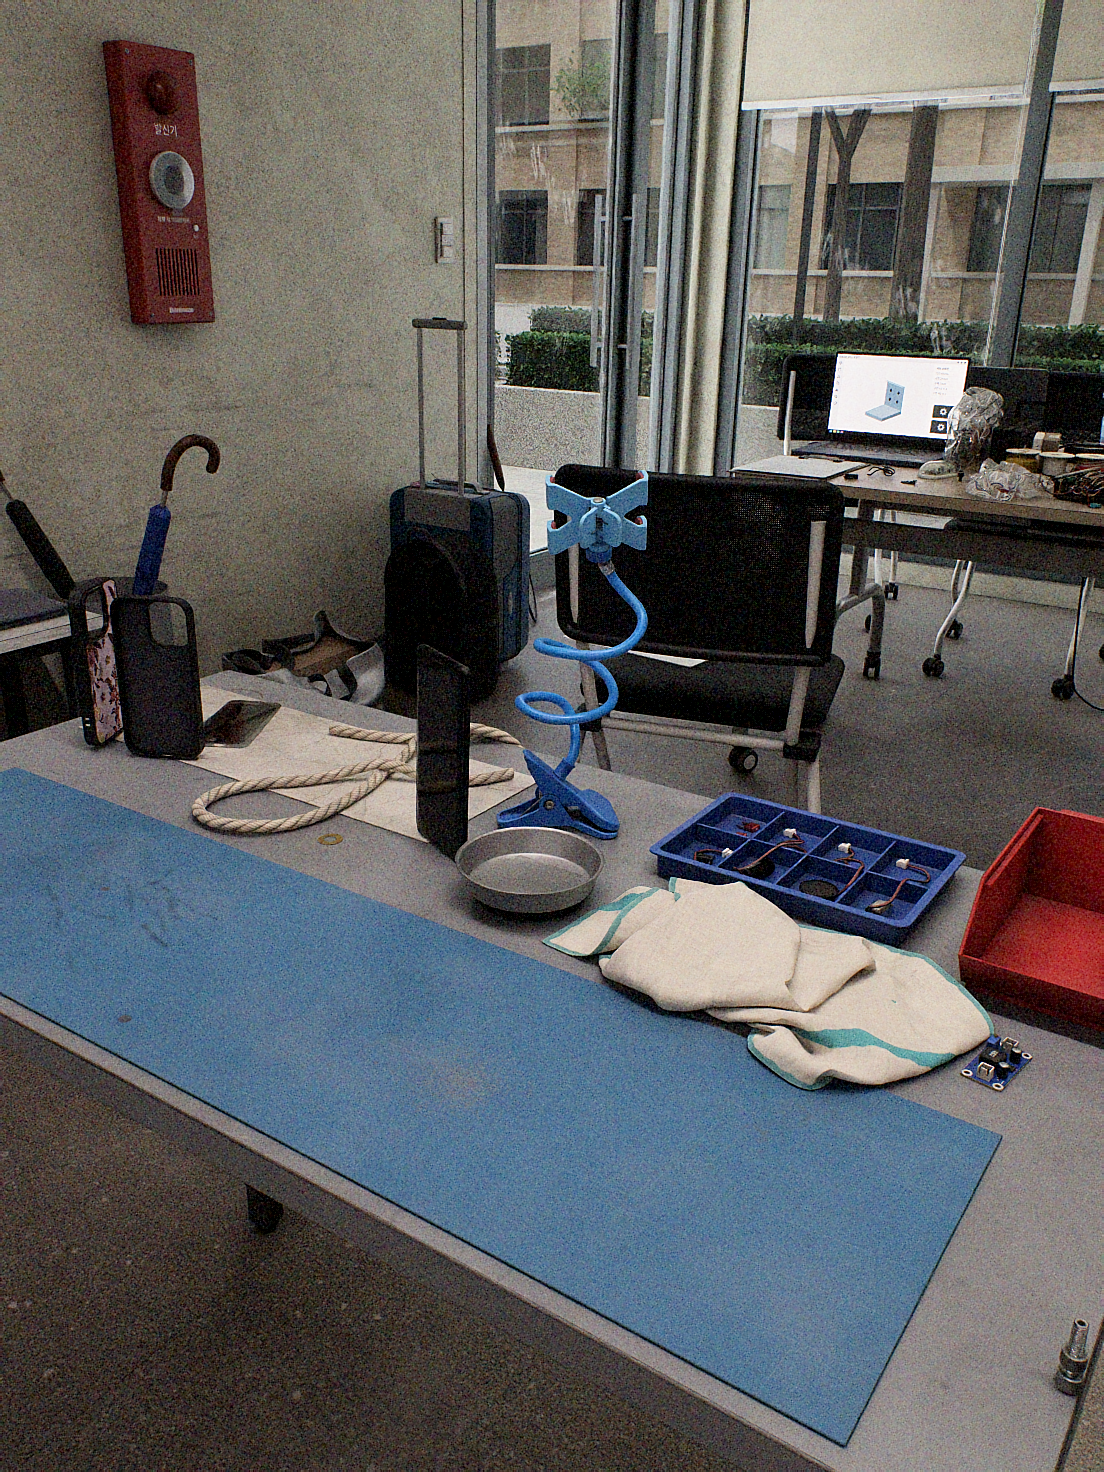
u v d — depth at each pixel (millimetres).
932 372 3008
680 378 5055
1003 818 2792
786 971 766
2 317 2585
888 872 938
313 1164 630
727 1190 614
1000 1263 576
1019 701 3552
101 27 2631
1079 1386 509
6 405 2633
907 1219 598
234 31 2905
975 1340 535
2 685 2709
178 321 2874
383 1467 1270
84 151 2657
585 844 917
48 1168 1674
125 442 2896
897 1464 479
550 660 3844
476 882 854
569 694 3543
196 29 2820
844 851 968
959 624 4137
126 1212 1599
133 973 790
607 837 988
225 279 3033
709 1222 594
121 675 1115
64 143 2616
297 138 3125
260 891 895
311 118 3148
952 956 831
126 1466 1268
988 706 3507
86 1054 713
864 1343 530
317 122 3167
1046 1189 623
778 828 998
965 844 2662
